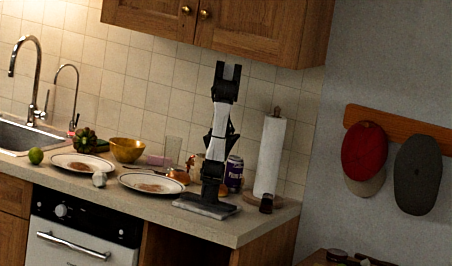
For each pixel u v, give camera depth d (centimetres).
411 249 381.4
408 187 368.1
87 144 405.0
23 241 383.2
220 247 412.2
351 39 383.0
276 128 379.1
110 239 365.3
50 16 436.0
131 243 361.8
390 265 374.0
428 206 368.6
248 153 404.1
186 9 369.6
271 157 381.1
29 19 440.7
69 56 434.0
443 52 369.0
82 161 394.6
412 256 381.5
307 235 398.2
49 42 437.5
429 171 364.1
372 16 378.7
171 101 416.0
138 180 383.2
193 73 410.6
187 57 411.0
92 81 430.5
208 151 363.1
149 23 380.1
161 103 418.0
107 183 374.6
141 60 419.8
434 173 363.0
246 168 405.1
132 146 416.5
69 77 435.1
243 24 364.9
